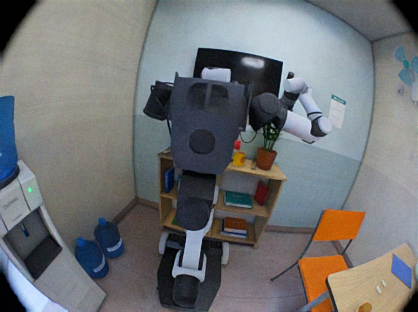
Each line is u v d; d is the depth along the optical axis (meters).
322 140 1.176
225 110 0.394
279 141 1.243
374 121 0.932
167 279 0.750
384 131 0.783
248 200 1.260
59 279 0.236
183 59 1.104
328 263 0.651
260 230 1.267
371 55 0.699
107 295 0.557
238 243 1.338
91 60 0.593
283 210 1.463
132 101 1.237
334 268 0.596
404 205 0.428
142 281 0.791
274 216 1.500
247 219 1.532
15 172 0.157
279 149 1.266
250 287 0.890
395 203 0.551
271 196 1.208
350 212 0.621
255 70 1.010
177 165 0.483
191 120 0.408
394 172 0.628
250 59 0.984
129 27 0.767
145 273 0.868
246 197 1.304
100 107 0.849
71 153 0.659
